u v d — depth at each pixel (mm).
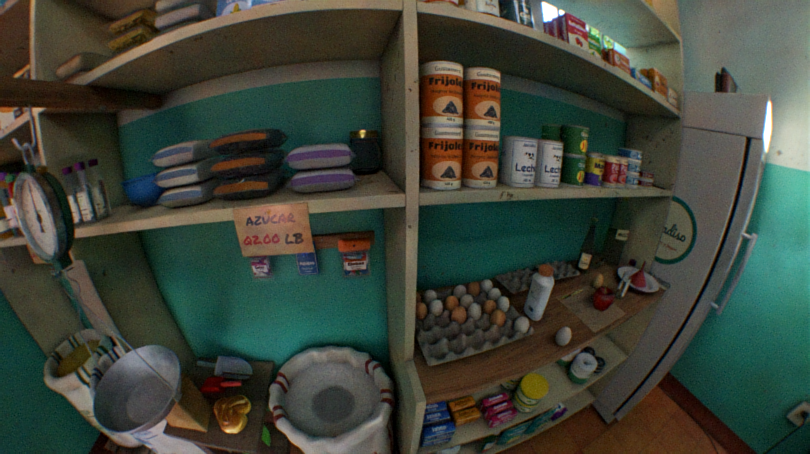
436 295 703
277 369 841
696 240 480
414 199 396
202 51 297
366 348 868
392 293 639
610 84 449
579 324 567
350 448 476
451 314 630
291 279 714
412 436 495
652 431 583
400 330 553
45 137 179
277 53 414
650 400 762
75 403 307
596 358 755
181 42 236
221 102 502
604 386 838
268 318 750
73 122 252
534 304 611
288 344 801
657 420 623
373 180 507
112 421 197
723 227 363
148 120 454
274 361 822
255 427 534
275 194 417
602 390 845
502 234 794
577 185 471
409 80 329
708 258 424
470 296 670
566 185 485
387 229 636
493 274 848
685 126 469
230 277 674
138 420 244
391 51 399
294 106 550
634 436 618
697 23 404
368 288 772
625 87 427
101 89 227
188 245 610
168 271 621
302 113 560
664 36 382
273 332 773
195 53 294
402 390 604
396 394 765
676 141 512
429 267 785
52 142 201
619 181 509
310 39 372
